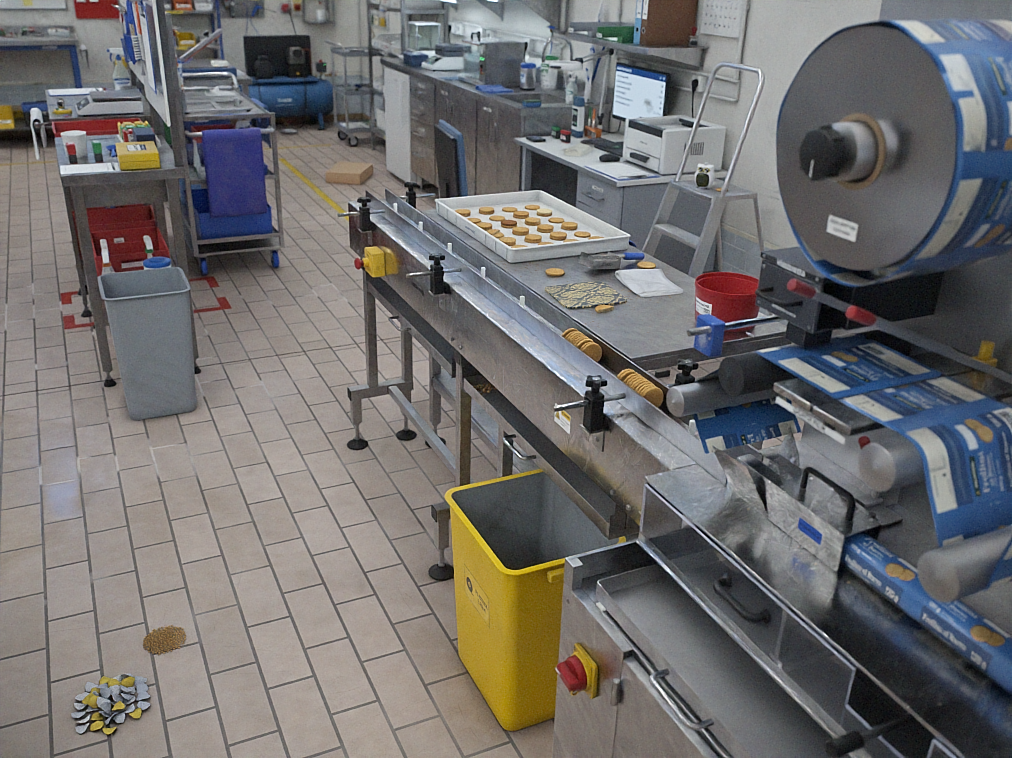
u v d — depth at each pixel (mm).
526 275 2606
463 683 2417
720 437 1559
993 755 1084
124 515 3072
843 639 1260
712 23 4527
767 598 1613
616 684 1507
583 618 1601
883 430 1578
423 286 2706
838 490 1405
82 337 4406
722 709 1375
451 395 3284
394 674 2440
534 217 3084
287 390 3950
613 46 4716
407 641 2556
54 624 2581
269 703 2337
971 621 1215
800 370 1326
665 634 1522
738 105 4469
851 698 1402
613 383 1904
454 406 3259
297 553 2908
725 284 2367
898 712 1270
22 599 2674
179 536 2973
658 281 2577
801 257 1396
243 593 2724
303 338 4466
